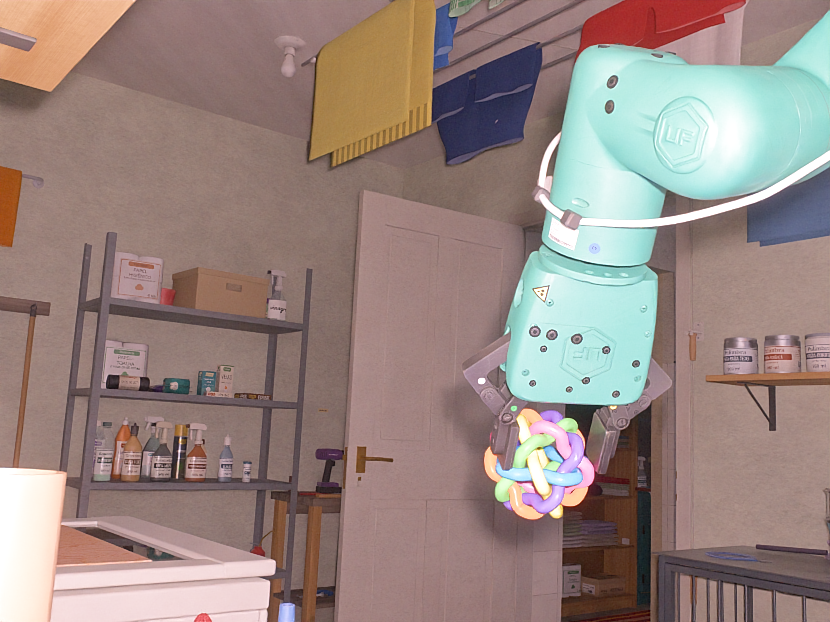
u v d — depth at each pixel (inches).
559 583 157.96
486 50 126.11
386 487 129.59
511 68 100.04
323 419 165.54
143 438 142.92
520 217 152.16
